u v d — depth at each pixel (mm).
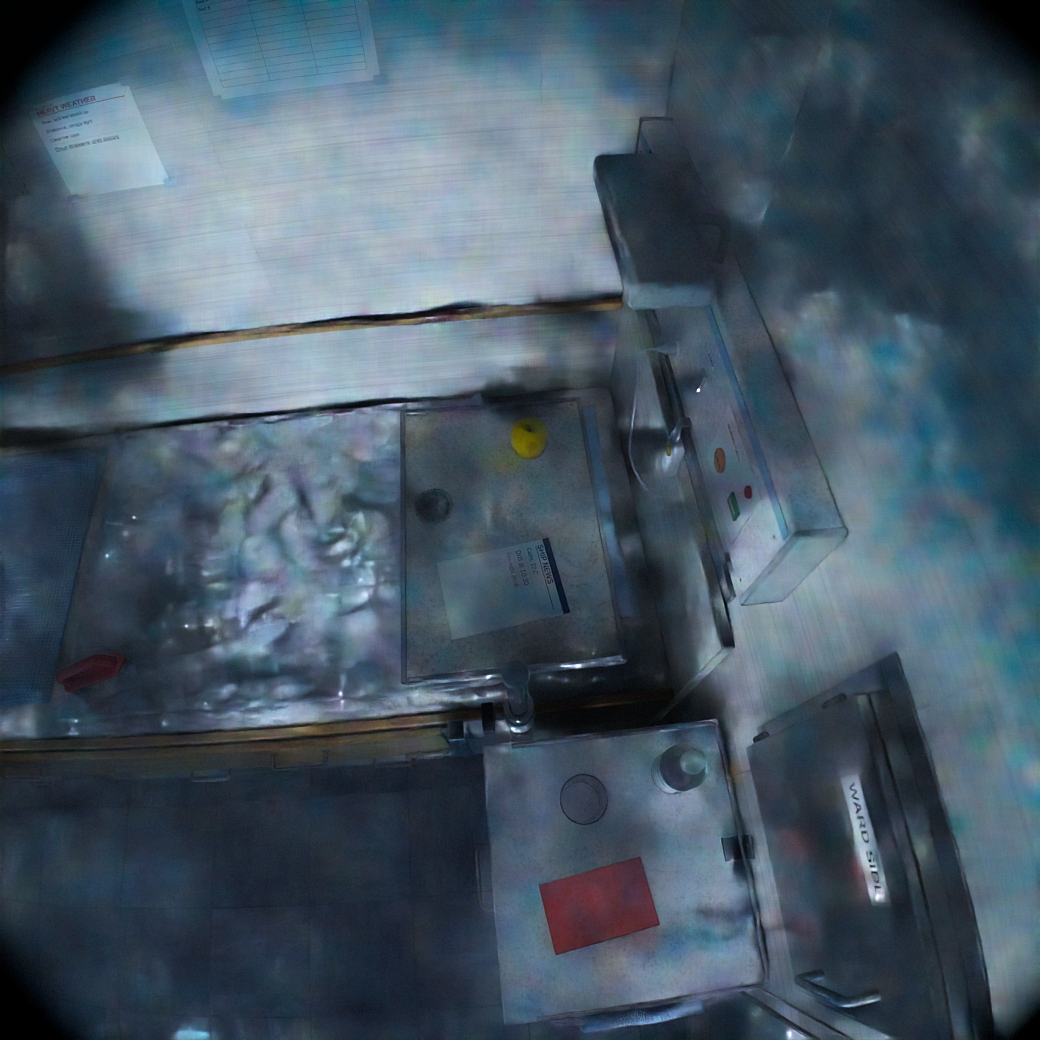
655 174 812
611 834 1024
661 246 737
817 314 662
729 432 798
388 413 1647
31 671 1275
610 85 1025
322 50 914
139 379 1493
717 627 1013
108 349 1395
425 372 1608
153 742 1260
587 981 916
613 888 964
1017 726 420
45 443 1615
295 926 1622
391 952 1598
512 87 1013
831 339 640
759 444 718
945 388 474
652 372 1276
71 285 1234
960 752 486
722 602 1034
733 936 945
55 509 1480
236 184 1104
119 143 984
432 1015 1524
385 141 1075
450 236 1277
